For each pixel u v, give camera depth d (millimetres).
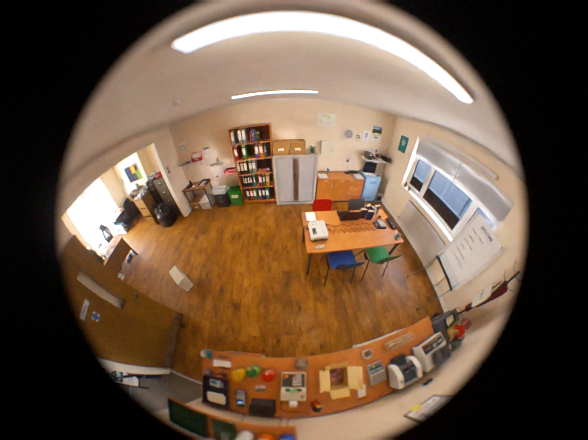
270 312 1805
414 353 644
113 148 892
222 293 1981
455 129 789
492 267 550
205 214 3471
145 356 585
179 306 1691
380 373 600
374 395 469
